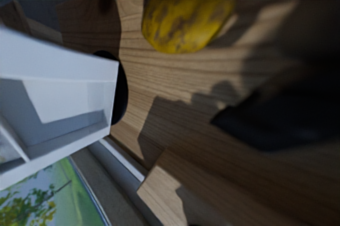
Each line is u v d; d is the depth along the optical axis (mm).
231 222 112
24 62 94
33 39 93
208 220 126
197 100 142
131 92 217
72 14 275
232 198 130
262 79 109
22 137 152
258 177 134
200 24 103
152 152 231
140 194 213
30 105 138
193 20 104
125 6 173
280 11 99
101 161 438
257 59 108
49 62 105
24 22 720
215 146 147
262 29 104
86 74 138
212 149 150
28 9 2359
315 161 112
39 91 137
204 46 116
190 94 145
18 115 135
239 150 134
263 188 136
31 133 157
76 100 182
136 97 211
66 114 182
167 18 115
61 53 108
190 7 104
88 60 131
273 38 102
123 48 197
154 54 161
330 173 111
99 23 221
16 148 125
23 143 157
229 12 98
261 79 110
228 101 125
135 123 239
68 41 334
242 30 109
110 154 349
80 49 301
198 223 137
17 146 125
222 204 121
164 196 162
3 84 115
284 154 118
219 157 149
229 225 113
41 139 173
